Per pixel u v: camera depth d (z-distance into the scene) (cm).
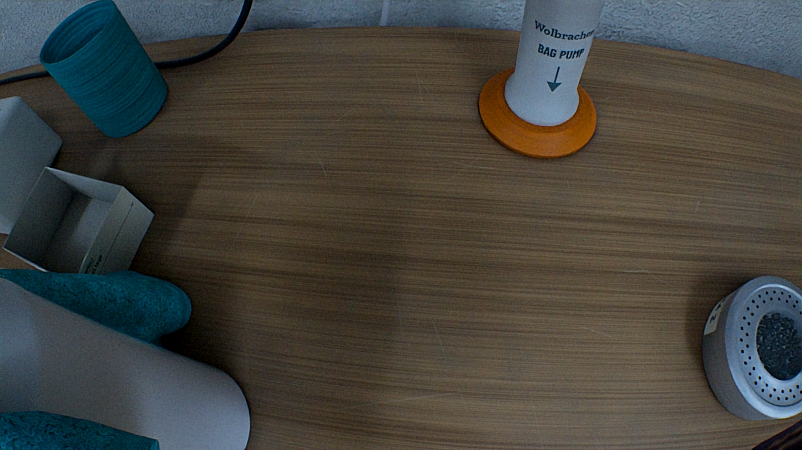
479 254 24.9
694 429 19.2
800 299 18.7
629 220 25.0
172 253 26.5
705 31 33.2
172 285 24.4
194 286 25.3
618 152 27.3
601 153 27.4
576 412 20.5
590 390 20.9
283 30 35.6
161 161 30.1
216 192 28.3
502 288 23.9
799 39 30.0
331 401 21.8
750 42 32.6
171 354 17.0
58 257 27.0
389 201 26.9
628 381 20.9
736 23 31.3
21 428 6.5
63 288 14.2
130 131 31.3
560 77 23.4
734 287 22.4
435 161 28.0
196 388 16.7
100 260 23.6
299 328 23.7
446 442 20.5
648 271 23.5
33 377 8.1
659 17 33.3
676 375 20.6
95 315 16.5
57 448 6.8
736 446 18.3
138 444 8.3
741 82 29.7
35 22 38.7
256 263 25.7
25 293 9.6
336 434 21.0
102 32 24.4
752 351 18.0
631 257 24.0
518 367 21.9
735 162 26.3
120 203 24.5
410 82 31.3
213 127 31.1
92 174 30.4
